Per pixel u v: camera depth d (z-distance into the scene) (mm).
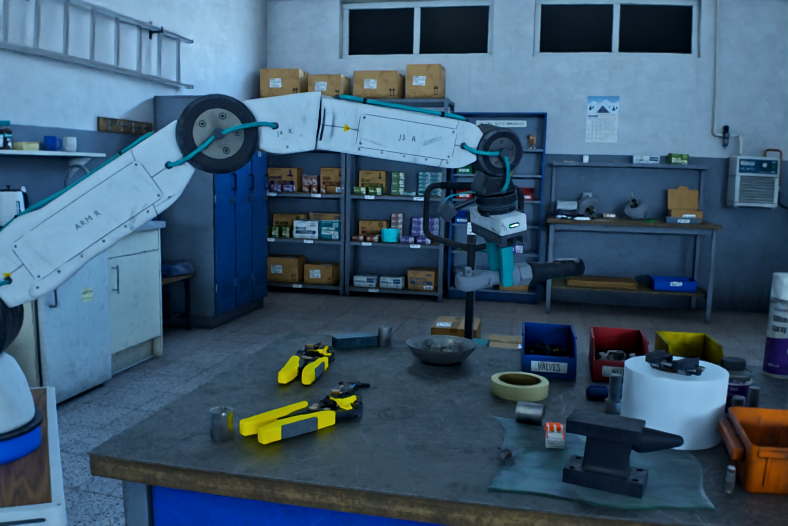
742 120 6425
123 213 925
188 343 4933
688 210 6268
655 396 1001
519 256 7025
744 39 6319
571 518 802
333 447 981
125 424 3317
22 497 799
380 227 7170
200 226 5320
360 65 7142
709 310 6046
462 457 956
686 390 981
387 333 1572
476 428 1069
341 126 1003
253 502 931
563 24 6812
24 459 911
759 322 6144
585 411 899
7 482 836
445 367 1407
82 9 4345
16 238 884
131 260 4150
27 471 874
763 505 809
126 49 4879
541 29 6863
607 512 803
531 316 6201
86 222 913
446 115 1084
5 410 895
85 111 4482
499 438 1030
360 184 7167
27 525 774
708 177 6561
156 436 1004
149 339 4388
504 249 1138
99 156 4356
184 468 904
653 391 1003
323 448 976
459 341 1503
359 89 6753
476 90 6924
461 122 1052
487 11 6952
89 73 4489
